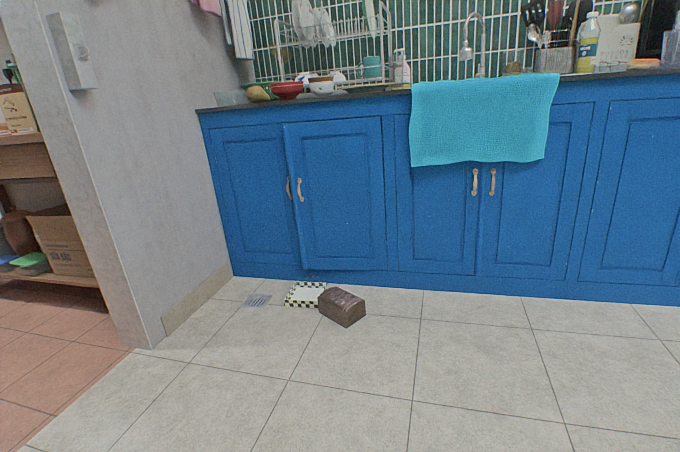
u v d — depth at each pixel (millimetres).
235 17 1651
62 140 1043
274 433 938
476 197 1334
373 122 1336
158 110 1323
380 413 969
